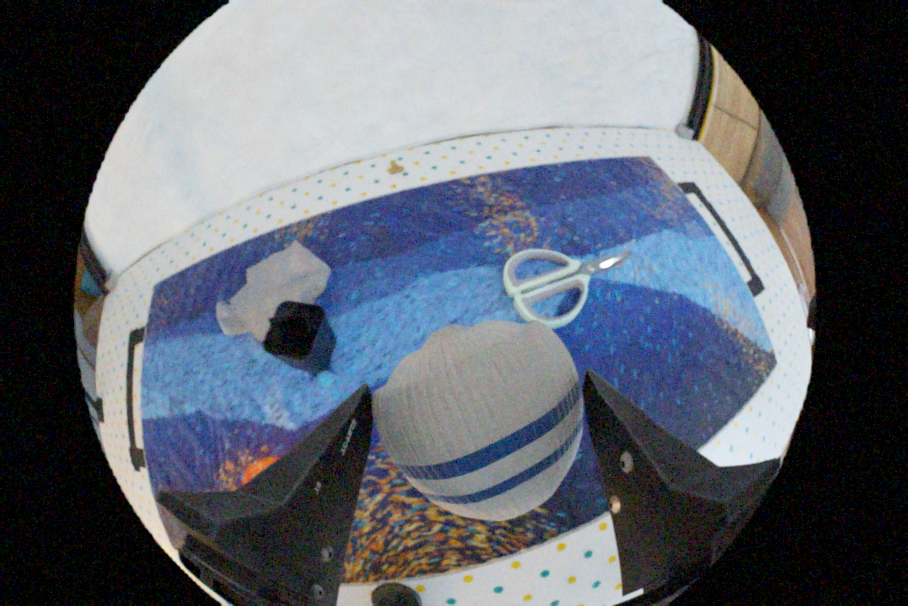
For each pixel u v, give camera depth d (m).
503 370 0.093
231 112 0.390
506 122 0.584
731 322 0.367
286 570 0.052
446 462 0.088
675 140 0.628
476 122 0.575
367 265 0.441
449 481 0.089
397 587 0.235
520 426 0.090
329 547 0.072
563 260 0.419
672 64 0.458
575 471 0.299
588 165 0.541
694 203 0.499
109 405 0.322
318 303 0.415
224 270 0.457
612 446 0.081
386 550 0.266
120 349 0.388
